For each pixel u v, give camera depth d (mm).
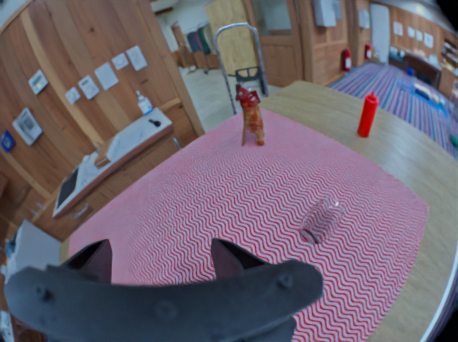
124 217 548
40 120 638
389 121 457
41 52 412
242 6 1783
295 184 441
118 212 576
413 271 144
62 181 939
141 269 393
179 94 1153
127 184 900
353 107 585
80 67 660
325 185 405
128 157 788
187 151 697
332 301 217
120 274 392
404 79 1829
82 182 752
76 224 793
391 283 167
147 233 474
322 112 620
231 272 80
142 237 468
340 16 1338
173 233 451
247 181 500
